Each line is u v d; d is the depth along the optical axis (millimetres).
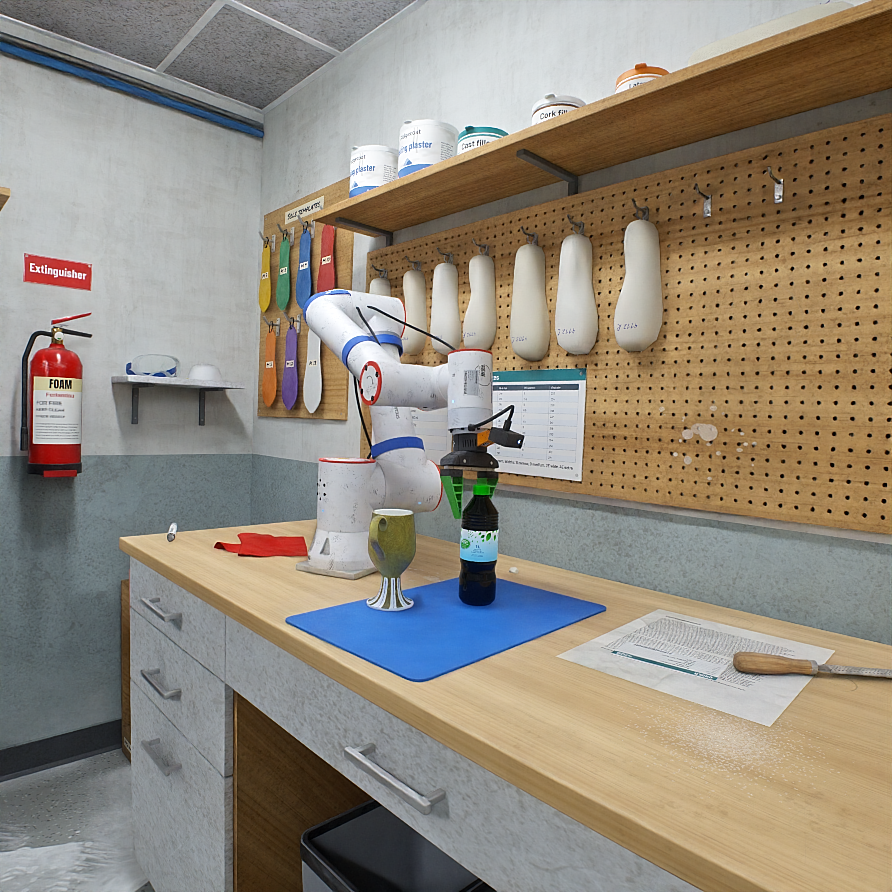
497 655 831
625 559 1259
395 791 679
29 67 1856
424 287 1670
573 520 1352
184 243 2229
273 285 2311
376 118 1873
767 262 1039
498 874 617
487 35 1537
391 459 1315
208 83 2186
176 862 1283
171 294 2208
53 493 1981
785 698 714
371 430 1850
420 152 1461
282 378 2257
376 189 1508
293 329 2140
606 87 1288
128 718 2120
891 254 906
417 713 678
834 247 963
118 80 2037
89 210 2006
